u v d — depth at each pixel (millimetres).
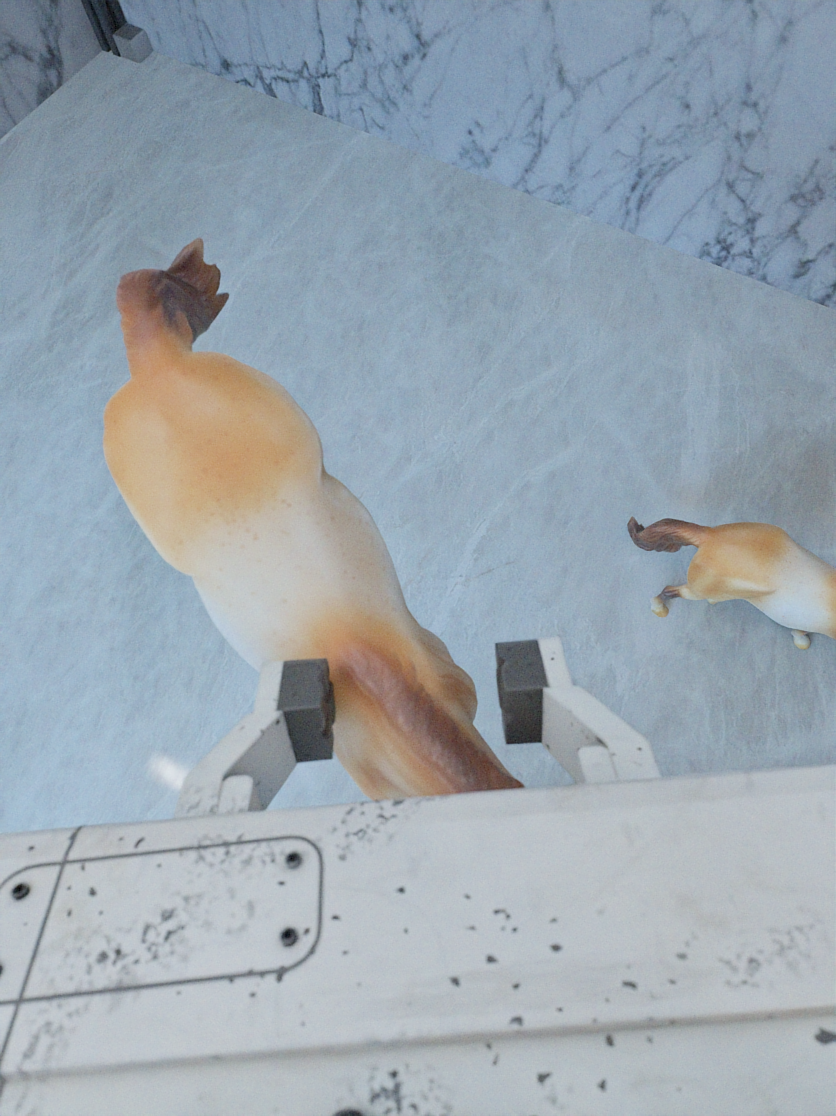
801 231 675
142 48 925
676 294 738
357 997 106
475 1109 97
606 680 587
